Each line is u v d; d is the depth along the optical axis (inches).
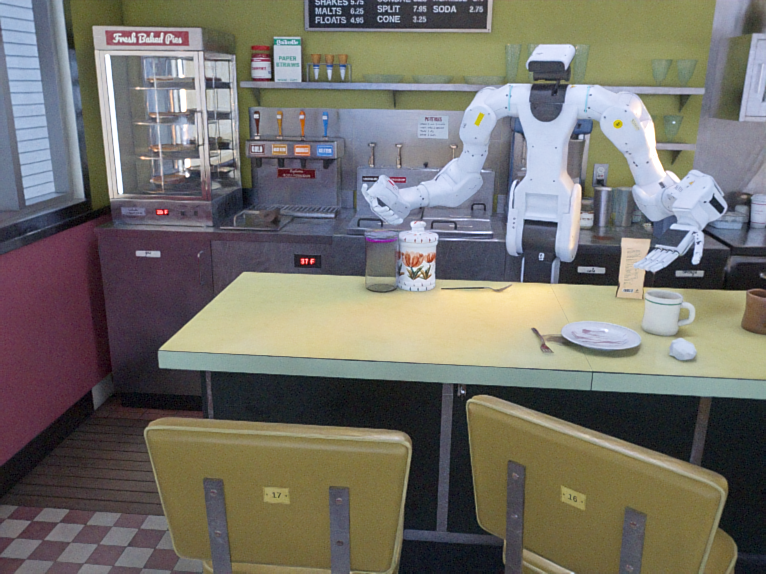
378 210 84.66
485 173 134.32
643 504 41.91
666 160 133.86
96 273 129.32
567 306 75.86
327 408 72.71
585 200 124.54
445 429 72.04
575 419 70.43
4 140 102.23
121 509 101.10
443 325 69.36
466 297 78.54
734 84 119.55
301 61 130.56
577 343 65.04
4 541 93.77
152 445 44.62
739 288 115.78
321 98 136.57
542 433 45.45
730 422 68.96
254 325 68.60
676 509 40.55
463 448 72.57
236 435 44.05
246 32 134.29
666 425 69.69
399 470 43.53
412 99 135.00
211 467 44.78
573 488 44.98
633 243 77.12
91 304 127.93
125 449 117.48
